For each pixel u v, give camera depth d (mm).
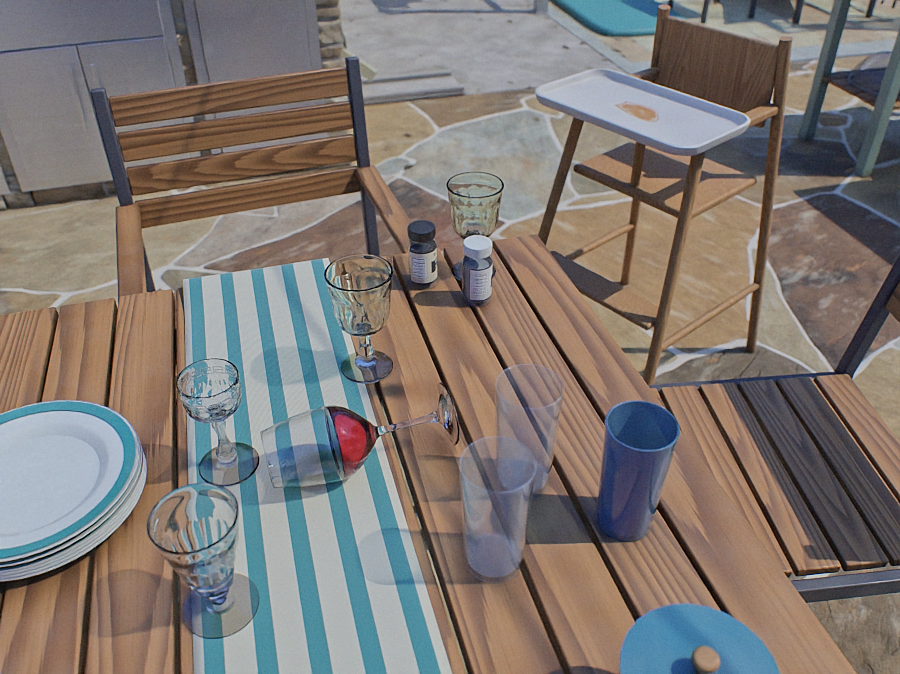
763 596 814
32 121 2865
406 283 1289
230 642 774
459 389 1079
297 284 1279
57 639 777
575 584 829
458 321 1204
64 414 972
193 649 768
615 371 1108
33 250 2813
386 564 849
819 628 783
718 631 664
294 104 3101
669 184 1941
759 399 1504
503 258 1354
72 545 831
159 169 1675
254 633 782
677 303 2527
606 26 4831
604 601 812
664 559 853
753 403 1495
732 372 2251
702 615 677
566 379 1095
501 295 1260
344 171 1815
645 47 4630
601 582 830
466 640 777
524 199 3100
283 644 773
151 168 1669
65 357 1138
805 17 5164
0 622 792
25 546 807
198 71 2947
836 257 2751
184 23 2843
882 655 1547
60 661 758
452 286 1281
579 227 2921
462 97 3988
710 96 1965
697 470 957
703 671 616
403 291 1273
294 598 815
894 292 1444
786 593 817
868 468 1359
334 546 868
